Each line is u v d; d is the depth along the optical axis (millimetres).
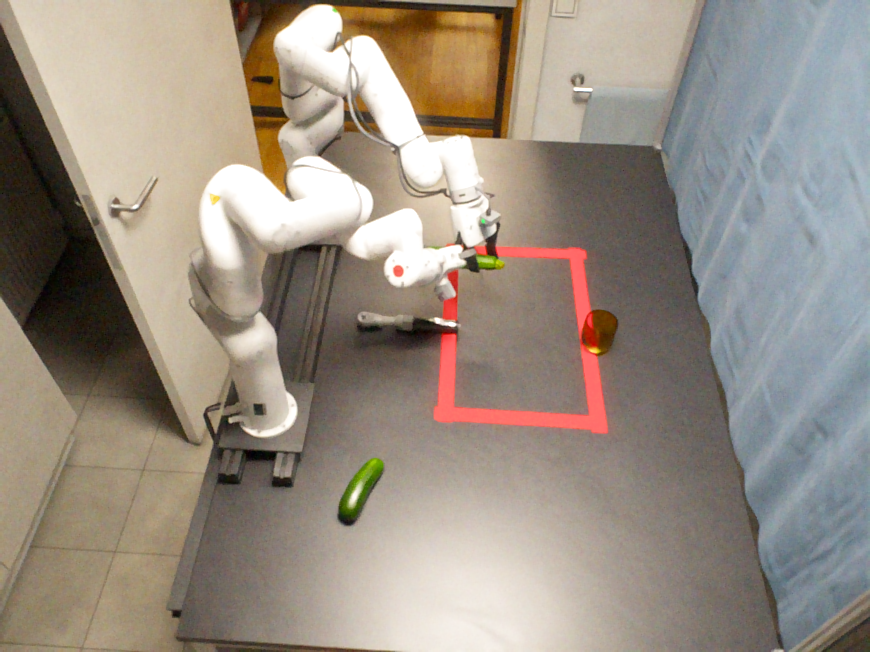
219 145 2451
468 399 1673
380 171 2204
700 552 1444
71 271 3149
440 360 1744
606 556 1436
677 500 1516
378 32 4500
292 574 1405
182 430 2642
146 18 1880
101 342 2899
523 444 1598
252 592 1381
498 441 1602
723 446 1601
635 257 1980
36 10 1454
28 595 2252
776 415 1415
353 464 1561
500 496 1517
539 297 1880
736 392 1623
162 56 1988
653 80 2534
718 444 1605
